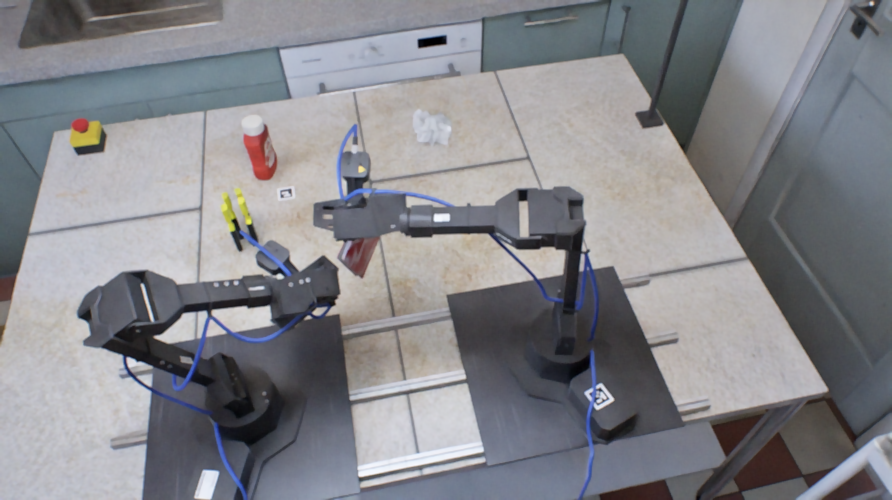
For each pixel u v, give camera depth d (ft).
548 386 4.174
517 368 4.256
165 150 5.731
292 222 5.202
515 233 3.164
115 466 4.006
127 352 3.083
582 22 6.681
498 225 3.201
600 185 5.410
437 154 5.659
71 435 4.132
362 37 6.217
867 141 5.739
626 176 5.470
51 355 4.487
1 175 6.536
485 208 3.301
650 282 4.803
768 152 7.032
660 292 4.747
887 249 5.739
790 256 7.042
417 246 5.037
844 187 6.105
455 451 3.982
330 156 5.660
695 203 5.275
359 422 4.162
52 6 6.359
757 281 4.797
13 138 6.245
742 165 7.505
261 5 6.158
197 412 4.094
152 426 4.072
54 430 4.154
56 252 5.043
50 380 4.371
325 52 6.223
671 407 4.108
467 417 4.174
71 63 5.658
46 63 5.642
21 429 4.160
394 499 5.515
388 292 4.776
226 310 4.696
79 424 4.177
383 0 6.185
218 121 5.959
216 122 5.951
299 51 6.152
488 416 4.086
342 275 4.875
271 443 3.965
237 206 5.314
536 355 4.105
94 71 5.762
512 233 3.166
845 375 6.536
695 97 7.888
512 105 6.048
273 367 4.281
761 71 6.873
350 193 3.477
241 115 6.007
